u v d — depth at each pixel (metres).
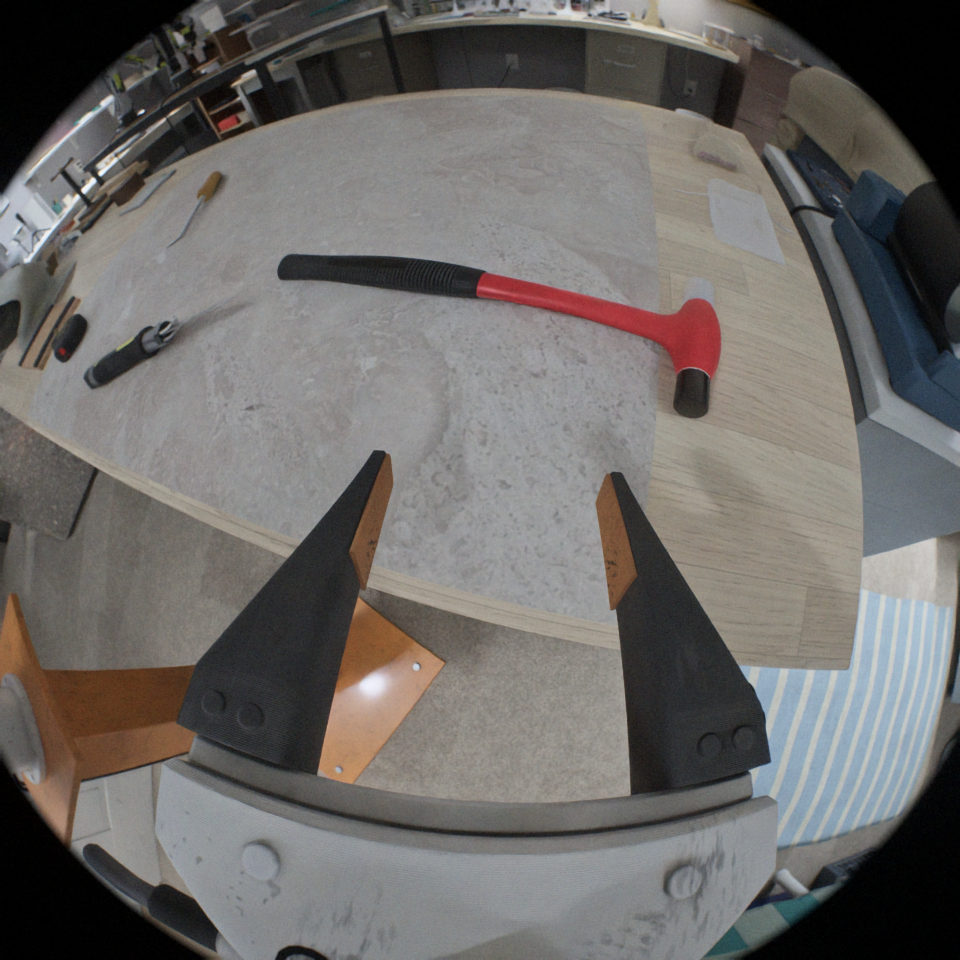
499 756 0.790
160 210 0.425
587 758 0.763
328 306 0.262
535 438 0.212
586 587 0.185
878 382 0.197
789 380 0.207
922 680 0.586
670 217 0.264
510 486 0.206
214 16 0.821
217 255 0.318
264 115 1.783
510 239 0.265
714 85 1.160
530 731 0.804
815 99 0.372
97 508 1.155
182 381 0.263
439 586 0.194
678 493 0.195
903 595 0.717
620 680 0.818
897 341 0.175
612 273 0.245
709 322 0.191
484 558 0.196
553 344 0.230
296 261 0.260
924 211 0.108
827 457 0.188
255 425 0.237
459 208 0.285
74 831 0.356
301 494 0.217
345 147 0.365
